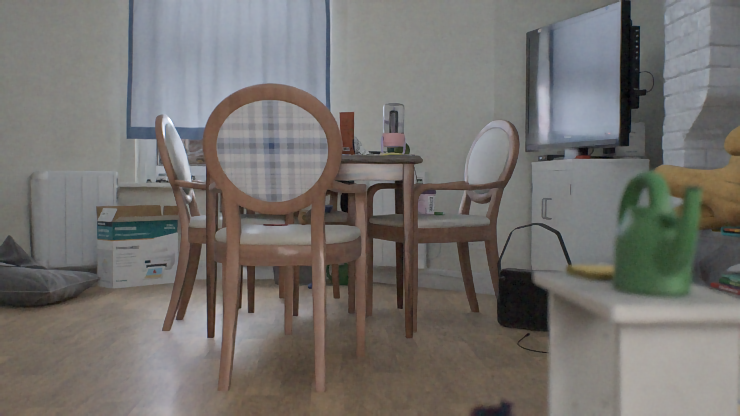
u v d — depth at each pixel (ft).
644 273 3.659
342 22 18.455
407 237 11.600
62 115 17.336
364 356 10.412
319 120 8.548
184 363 10.019
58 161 17.293
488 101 16.091
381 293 16.265
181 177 12.258
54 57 17.184
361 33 18.197
